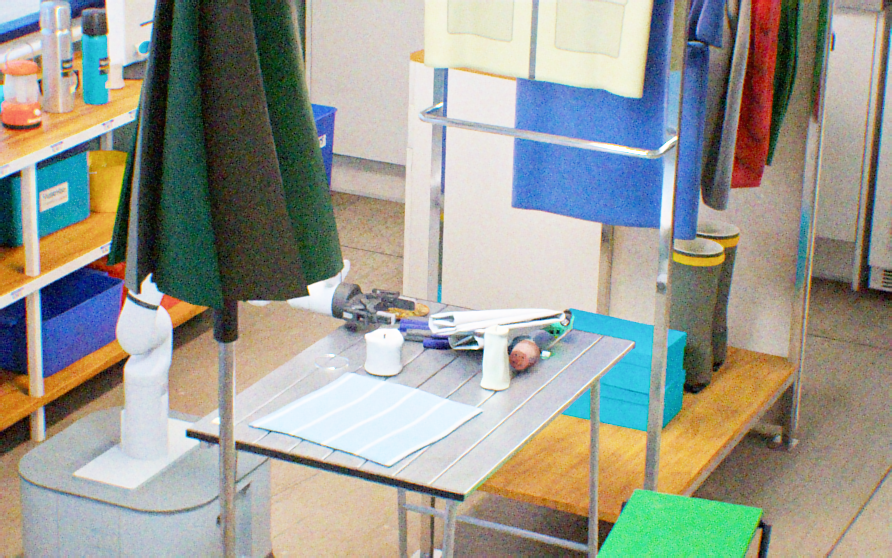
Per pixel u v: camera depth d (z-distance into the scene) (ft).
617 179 16.443
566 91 16.412
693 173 16.165
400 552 16.177
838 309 22.117
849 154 22.215
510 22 14.848
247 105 10.964
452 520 13.034
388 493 17.964
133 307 15.597
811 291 22.570
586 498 16.300
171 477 15.843
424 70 20.656
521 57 14.891
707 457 17.023
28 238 18.096
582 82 14.762
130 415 15.943
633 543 14.024
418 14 23.818
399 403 13.834
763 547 14.435
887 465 18.733
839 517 17.791
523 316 14.456
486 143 20.511
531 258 20.592
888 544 17.374
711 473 18.488
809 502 18.030
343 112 24.570
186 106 10.964
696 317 17.978
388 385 14.082
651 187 16.437
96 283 19.814
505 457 13.182
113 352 19.513
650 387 15.657
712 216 18.876
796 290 18.644
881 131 21.770
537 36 14.804
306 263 11.388
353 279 22.518
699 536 14.141
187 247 11.086
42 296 20.068
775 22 16.998
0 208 18.731
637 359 17.225
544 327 14.884
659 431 15.773
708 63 15.963
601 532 17.426
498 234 20.714
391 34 24.029
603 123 16.337
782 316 18.870
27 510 15.870
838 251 22.795
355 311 14.795
